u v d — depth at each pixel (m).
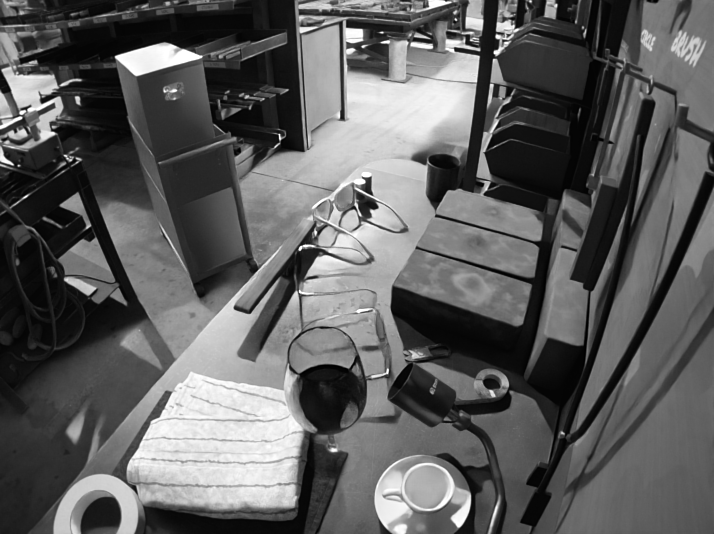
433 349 0.702
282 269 0.798
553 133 1.155
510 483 0.521
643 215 0.386
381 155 3.120
